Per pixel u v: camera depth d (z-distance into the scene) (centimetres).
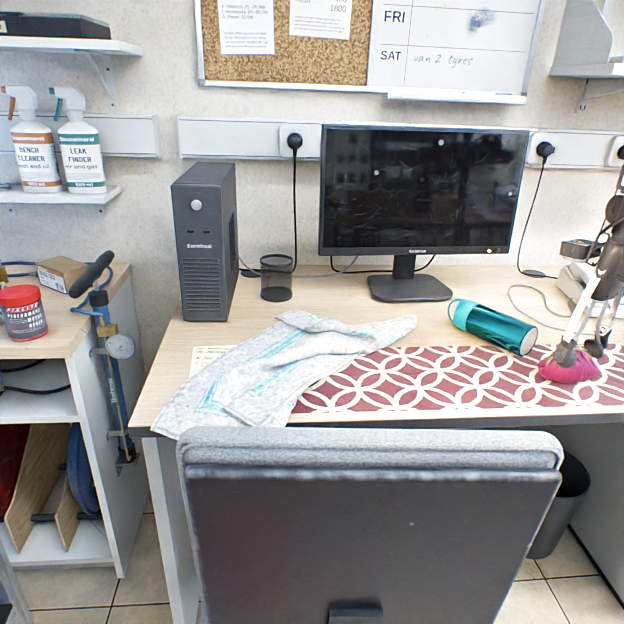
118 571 126.9
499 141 109.6
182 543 101.0
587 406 81.1
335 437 50.0
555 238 145.4
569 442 146.6
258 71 116.6
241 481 47.9
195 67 115.9
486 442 50.3
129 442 120.4
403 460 50.2
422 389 83.8
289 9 111.3
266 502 49.7
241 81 116.8
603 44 102.6
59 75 114.0
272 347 94.6
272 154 123.1
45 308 107.5
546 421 79.5
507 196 114.9
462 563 56.3
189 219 93.2
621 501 124.7
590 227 144.8
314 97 121.4
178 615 101.0
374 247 114.9
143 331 147.2
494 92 123.2
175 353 91.9
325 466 48.8
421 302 118.3
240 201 131.8
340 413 77.0
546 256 147.9
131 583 127.2
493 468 49.4
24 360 122.3
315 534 52.8
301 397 80.4
